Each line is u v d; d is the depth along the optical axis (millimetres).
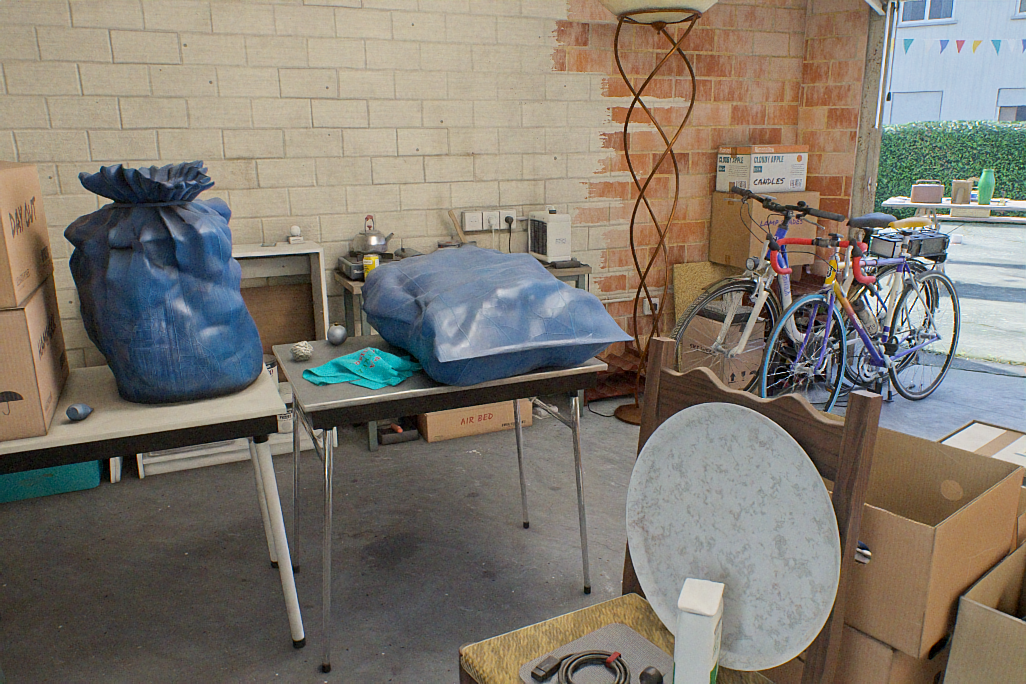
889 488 1684
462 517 2805
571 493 2986
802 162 4162
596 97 3898
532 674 1276
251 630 2169
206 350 1856
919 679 1423
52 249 3105
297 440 2349
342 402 1811
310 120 3382
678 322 3445
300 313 3540
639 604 1486
